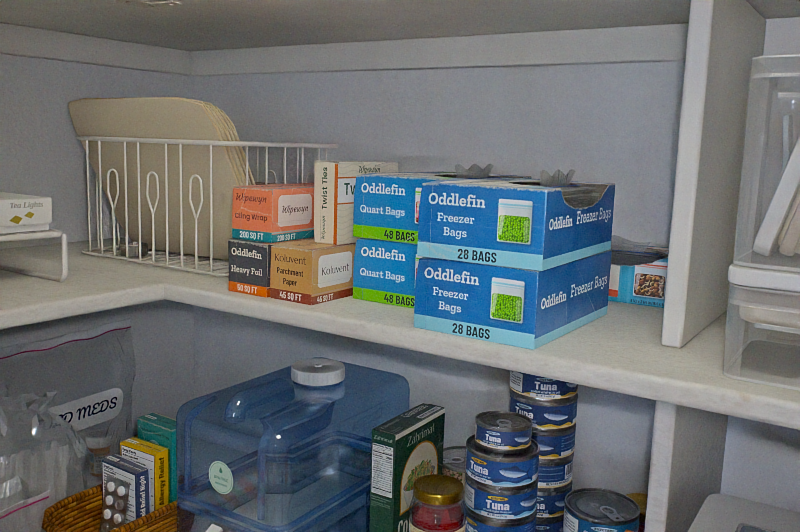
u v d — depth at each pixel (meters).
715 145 0.706
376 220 0.827
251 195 0.852
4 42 1.089
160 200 1.066
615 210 0.993
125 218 1.040
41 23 1.080
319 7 0.878
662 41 0.920
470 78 1.087
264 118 1.311
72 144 1.216
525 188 0.651
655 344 0.697
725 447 0.950
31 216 0.863
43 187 1.183
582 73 0.997
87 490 1.020
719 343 0.709
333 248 0.832
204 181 0.990
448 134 1.117
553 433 0.926
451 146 1.116
